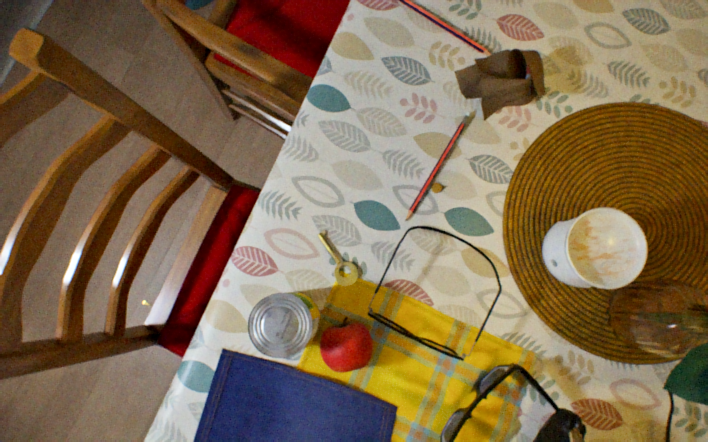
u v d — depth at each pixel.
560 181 0.686
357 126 0.698
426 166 0.693
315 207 0.684
